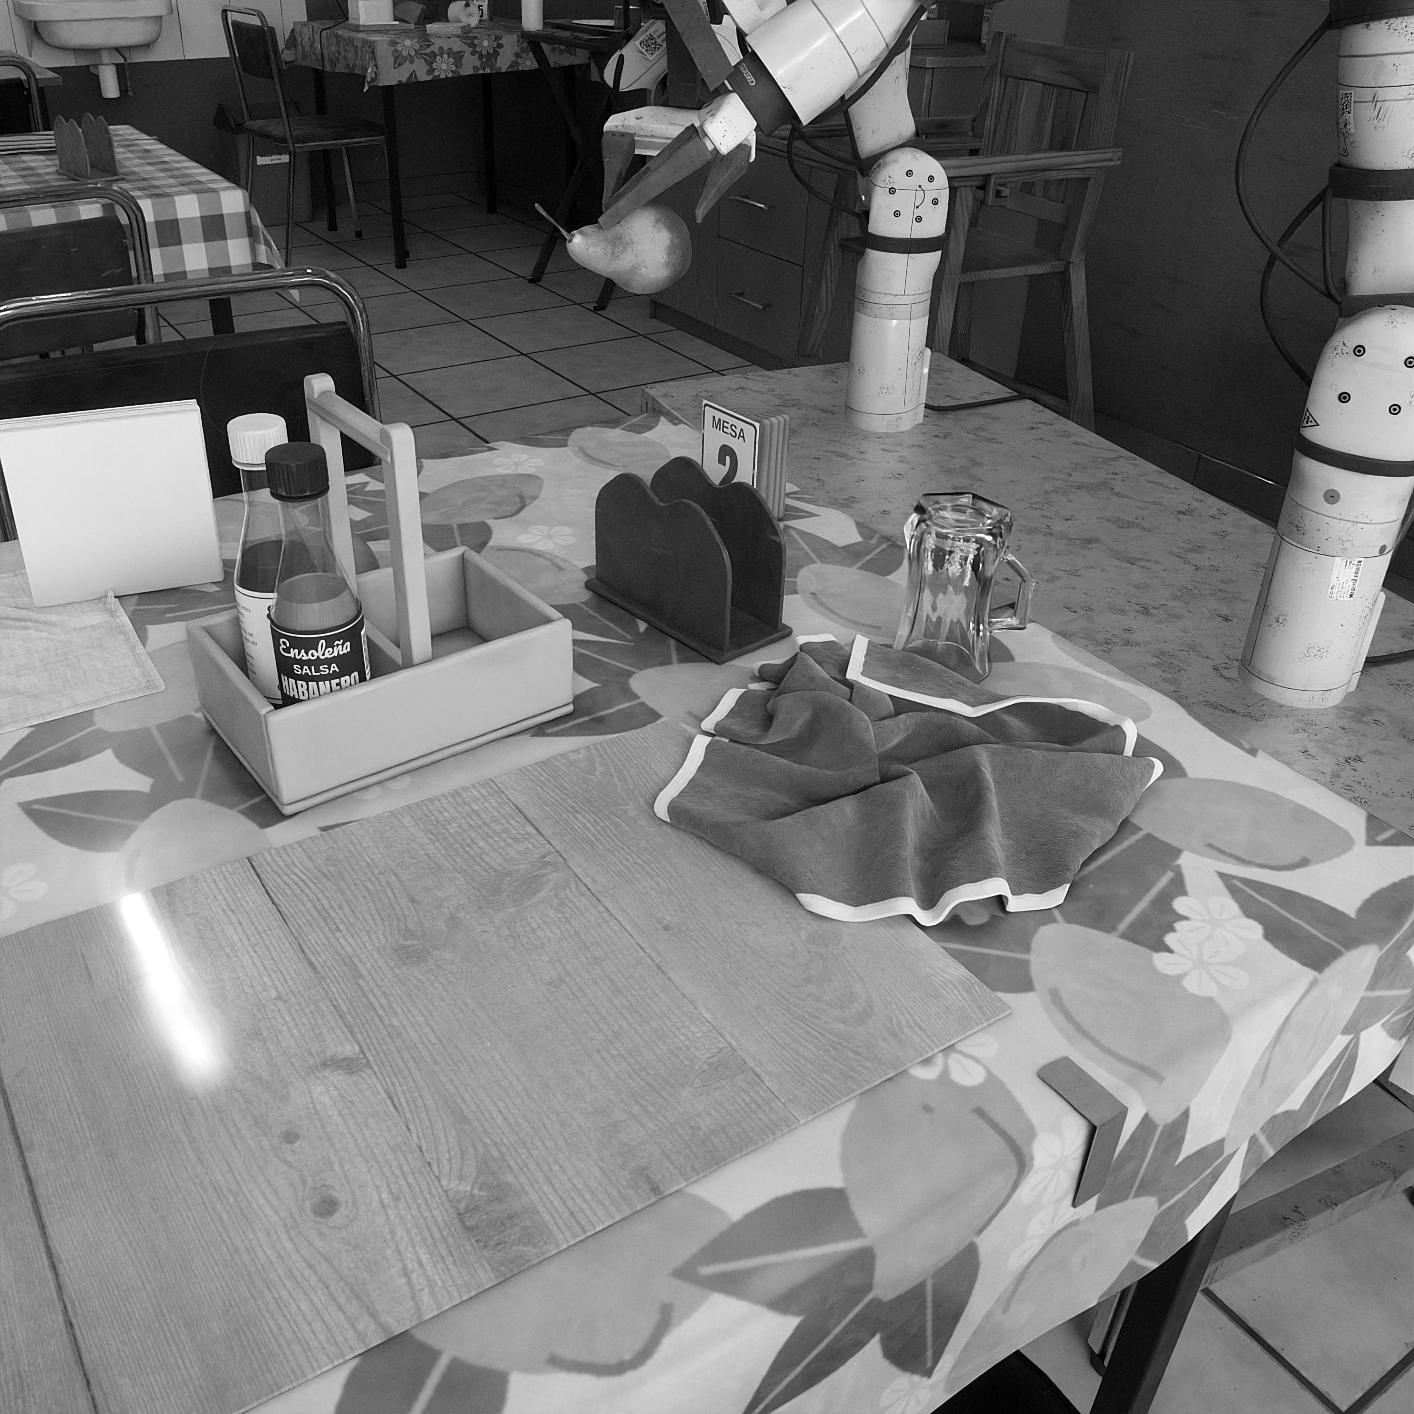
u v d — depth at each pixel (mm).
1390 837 694
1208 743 767
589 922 617
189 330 3942
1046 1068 548
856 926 620
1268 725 1085
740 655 836
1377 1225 1359
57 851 652
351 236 5030
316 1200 481
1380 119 902
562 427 3302
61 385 1211
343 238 4999
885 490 1487
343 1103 521
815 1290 462
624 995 577
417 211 5439
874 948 607
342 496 732
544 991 577
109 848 656
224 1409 412
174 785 703
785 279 3500
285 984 576
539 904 627
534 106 5218
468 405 3424
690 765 723
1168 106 2873
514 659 729
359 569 823
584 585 916
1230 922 632
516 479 1075
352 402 1348
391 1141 506
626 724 767
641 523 851
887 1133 519
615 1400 423
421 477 1073
